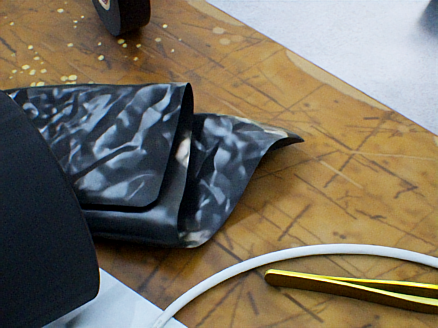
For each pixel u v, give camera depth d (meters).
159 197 0.575
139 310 0.548
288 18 2.160
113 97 0.609
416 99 1.967
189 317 0.543
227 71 0.674
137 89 0.612
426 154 0.611
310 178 0.604
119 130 0.594
